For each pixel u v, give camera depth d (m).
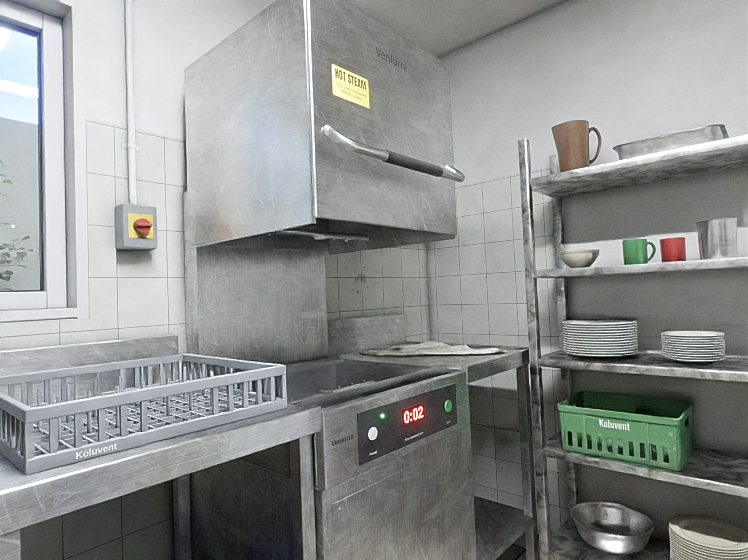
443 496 1.394
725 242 1.486
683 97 1.789
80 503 0.691
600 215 1.987
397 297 2.379
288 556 1.132
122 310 1.406
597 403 1.950
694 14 1.765
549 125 2.132
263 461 1.201
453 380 1.450
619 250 1.937
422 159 1.399
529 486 1.885
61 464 0.747
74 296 1.337
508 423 2.262
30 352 1.215
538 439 1.797
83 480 0.695
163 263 1.506
